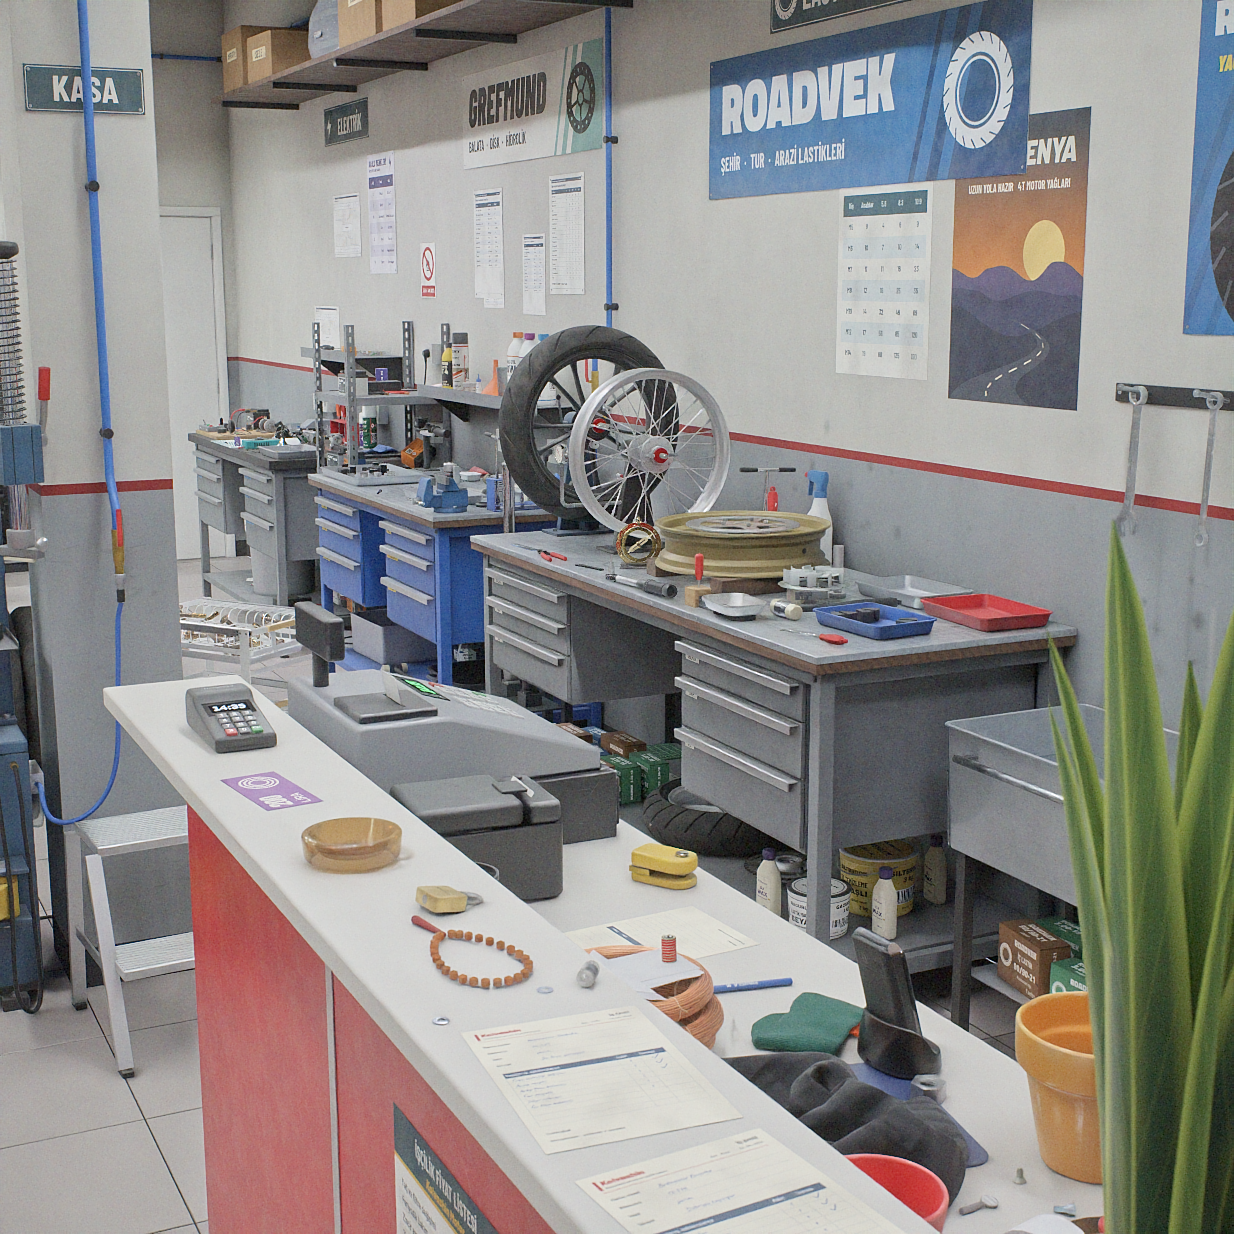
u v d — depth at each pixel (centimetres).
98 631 412.9
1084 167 386.2
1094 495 392.6
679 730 431.9
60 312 396.9
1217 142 350.8
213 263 1052.1
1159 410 372.2
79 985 413.2
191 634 656.6
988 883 440.0
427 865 178.8
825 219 479.9
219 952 252.5
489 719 241.5
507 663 536.3
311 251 913.0
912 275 446.3
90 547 408.8
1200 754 74.6
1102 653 394.8
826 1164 118.3
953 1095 167.6
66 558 406.8
